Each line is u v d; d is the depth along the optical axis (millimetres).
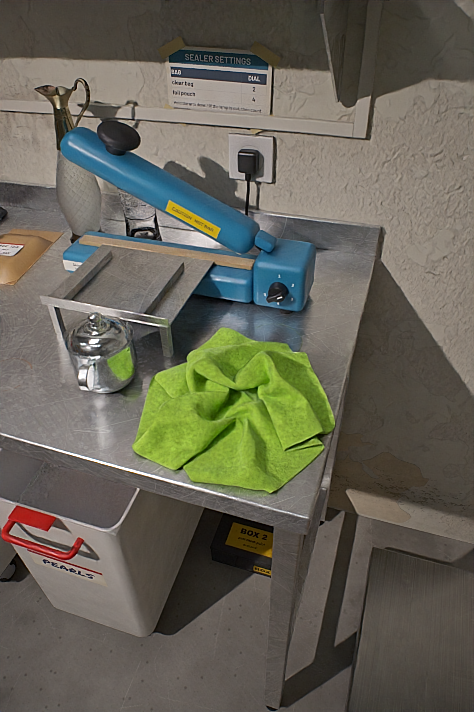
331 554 1452
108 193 1097
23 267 980
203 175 1020
